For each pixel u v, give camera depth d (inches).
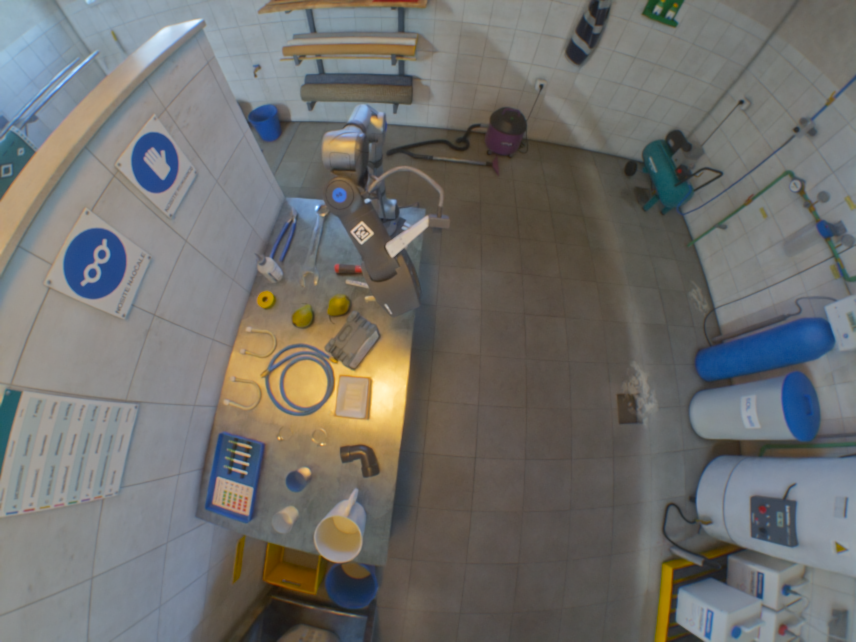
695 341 68.33
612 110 85.18
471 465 57.44
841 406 30.60
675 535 46.13
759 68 52.10
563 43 69.69
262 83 92.61
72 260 14.11
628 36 62.60
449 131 104.49
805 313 43.28
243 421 31.13
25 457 9.83
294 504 27.23
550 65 76.66
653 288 76.14
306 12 69.19
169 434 23.42
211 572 26.51
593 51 69.47
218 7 66.91
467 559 48.25
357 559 24.75
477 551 48.98
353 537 24.86
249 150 34.15
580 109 87.94
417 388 65.14
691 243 81.07
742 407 44.52
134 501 17.89
